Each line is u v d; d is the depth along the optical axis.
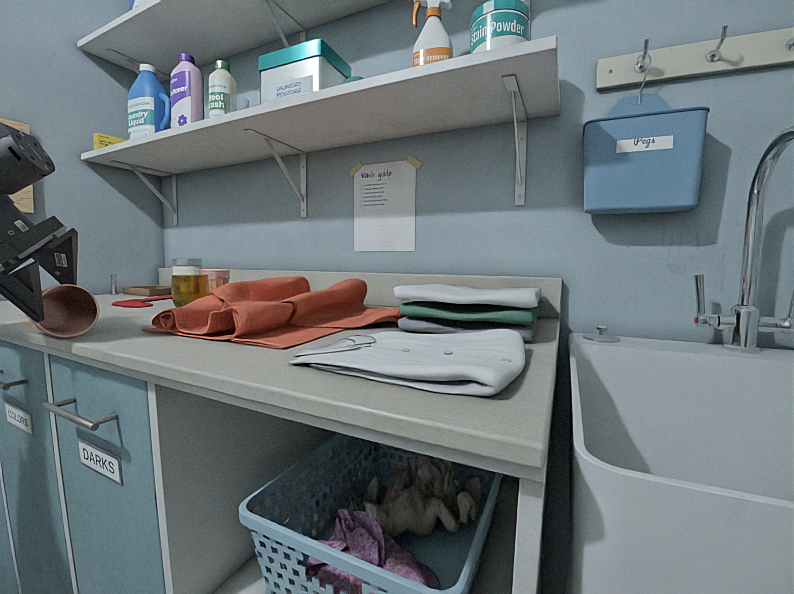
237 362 0.411
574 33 0.742
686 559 0.237
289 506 0.595
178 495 0.489
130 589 0.539
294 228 1.106
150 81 1.092
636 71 0.687
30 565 0.733
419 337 0.498
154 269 1.364
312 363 0.390
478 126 0.844
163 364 0.401
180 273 1.131
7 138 0.401
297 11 0.947
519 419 0.268
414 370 0.332
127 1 1.210
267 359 0.425
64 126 1.080
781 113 0.612
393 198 0.952
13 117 0.970
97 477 0.549
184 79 0.990
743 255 0.603
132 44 1.081
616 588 0.261
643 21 0.688
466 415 0.275
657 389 0.619
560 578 0.849
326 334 0.566
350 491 0.755
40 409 0.623
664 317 0.718
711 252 0.676
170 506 0.479
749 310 0.592
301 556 0.464
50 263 0.524
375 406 0.291
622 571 0.257
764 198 0.578
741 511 0.220
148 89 1.080
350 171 1.001
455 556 0.621
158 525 0.486
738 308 0.604
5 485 0.750
